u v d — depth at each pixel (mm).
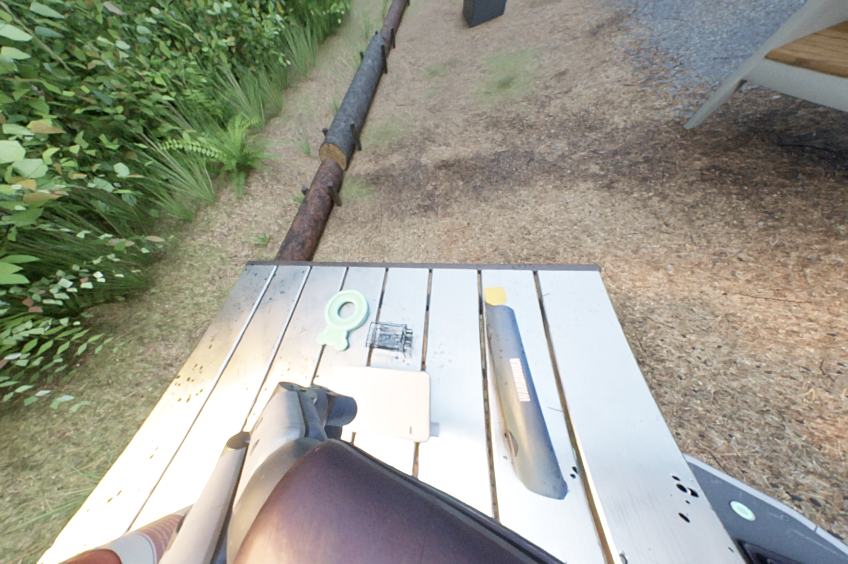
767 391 772
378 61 2562
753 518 505
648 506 193
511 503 203
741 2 1781
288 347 322
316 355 307
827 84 1022
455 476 217
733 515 509
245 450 56
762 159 1169
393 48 3141
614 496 197
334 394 73
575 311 271
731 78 1208
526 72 2074
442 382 259
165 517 177
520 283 302
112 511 267
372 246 1400
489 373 254
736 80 1195
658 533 187
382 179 1743
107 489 279
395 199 1589
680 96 1491
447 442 231
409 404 219
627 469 202
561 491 179
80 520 270
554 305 279
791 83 1081
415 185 1624
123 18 1900
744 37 1609
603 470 204
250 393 299
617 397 225
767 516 506
